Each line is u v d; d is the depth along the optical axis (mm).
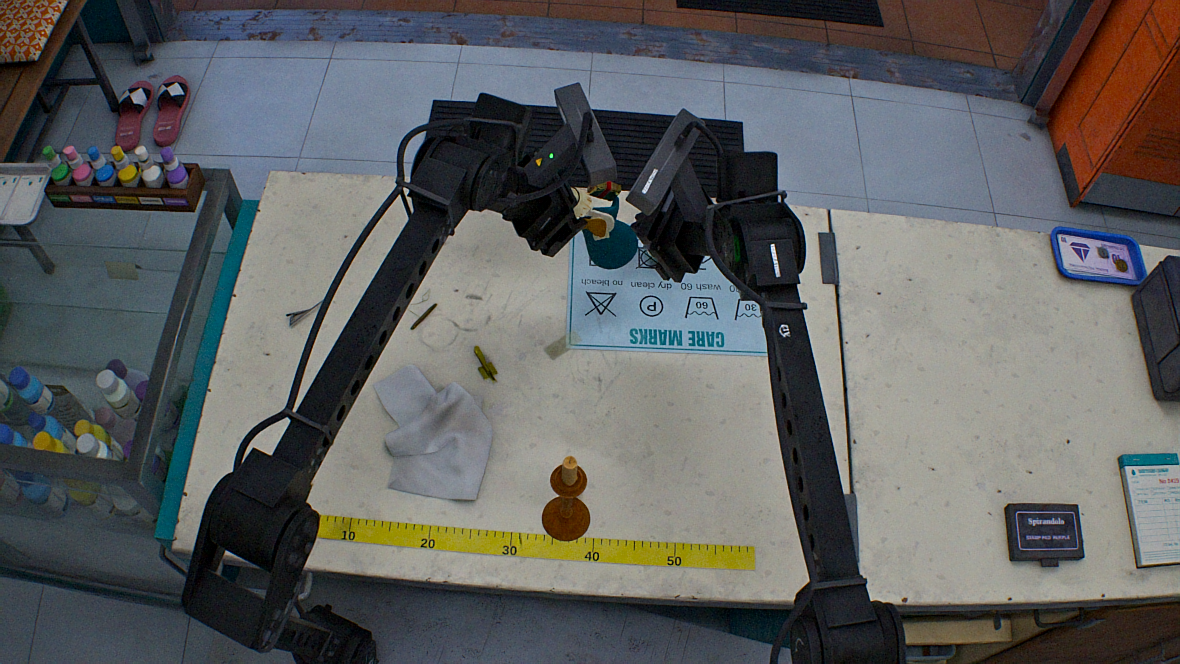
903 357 1279
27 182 1292
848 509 1162
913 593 1111
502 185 1003
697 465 1186
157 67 2702
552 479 1023
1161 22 2061
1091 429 1236
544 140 2592
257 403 1195
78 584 1819
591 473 1174
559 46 2788
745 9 2921
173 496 1155
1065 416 1244
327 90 2666
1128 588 1117
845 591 736
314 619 992
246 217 1379
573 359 1252
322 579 1269
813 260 1351
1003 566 1132
